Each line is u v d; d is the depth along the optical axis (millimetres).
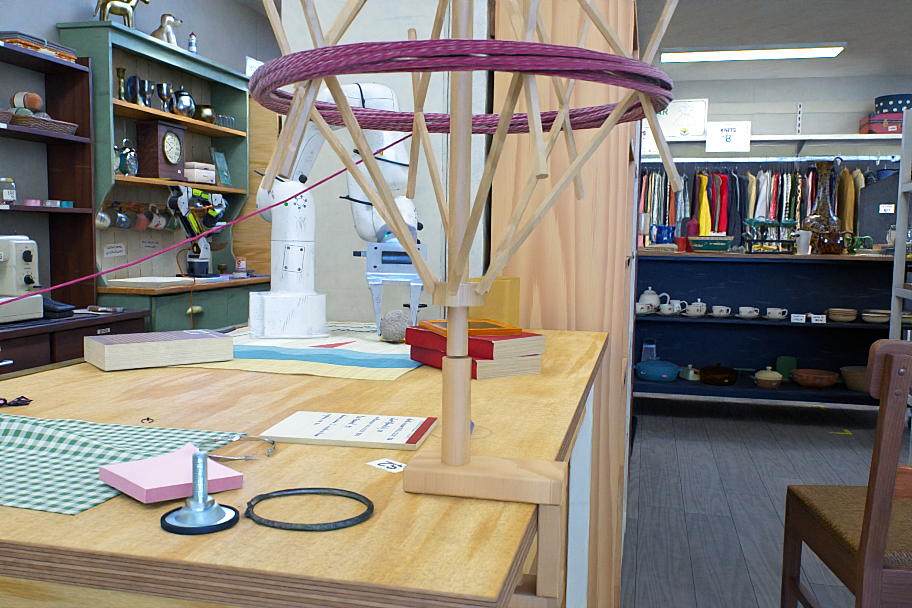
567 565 1652
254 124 4401
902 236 3344
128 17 3445
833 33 5213
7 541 508
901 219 3340
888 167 6529
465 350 612
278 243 1487
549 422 848
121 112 3515
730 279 5201
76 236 3231
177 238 4110
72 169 3210
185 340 1164
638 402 5443
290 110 628
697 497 3469
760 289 5165
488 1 1707
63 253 3251
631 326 2972
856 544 1650
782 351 5165
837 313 4669
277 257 1491
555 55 462
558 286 1711
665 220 6394
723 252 5025
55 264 3264
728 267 5198
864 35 5252
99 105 3249
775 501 3432
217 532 524
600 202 1677
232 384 1031
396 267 1528
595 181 1675
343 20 515
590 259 1691
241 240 4476
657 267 5299
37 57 2900
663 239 5285
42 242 3232
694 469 3888
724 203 6190
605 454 1717
